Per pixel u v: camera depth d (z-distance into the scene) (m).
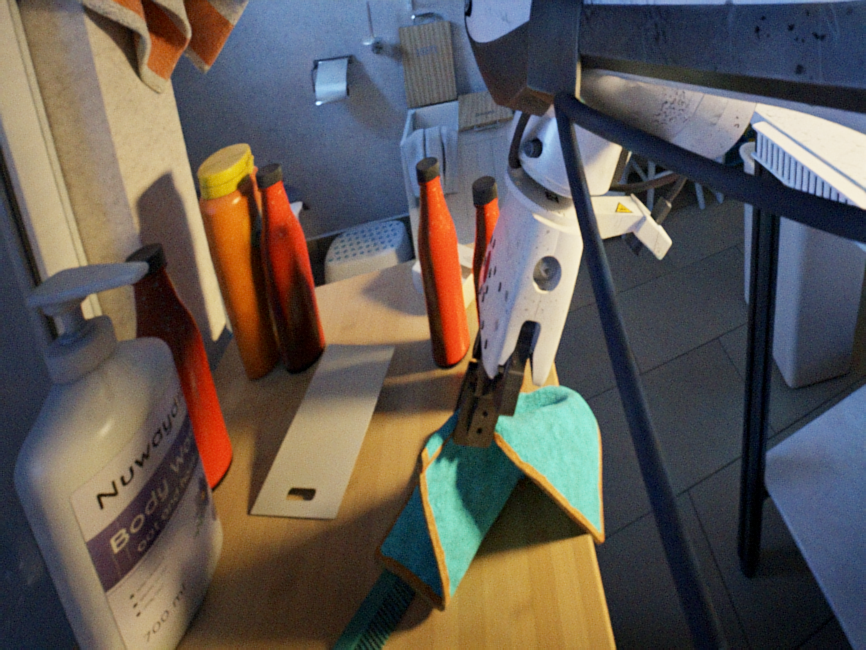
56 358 0.244
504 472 0.352
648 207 1.914
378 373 0.438
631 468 1.092
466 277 0.549
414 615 0.297
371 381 0.432
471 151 1.666
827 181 0.540
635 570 0.912
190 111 1.562
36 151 0.364
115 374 0.263
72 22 0.375
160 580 0.272
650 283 1.646
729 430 1.159
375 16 1.760
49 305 0.243
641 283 1.650
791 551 0.921
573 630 0.288
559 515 0.349
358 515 0.351
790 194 0.094
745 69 0.096
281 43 1.646
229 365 0.476
